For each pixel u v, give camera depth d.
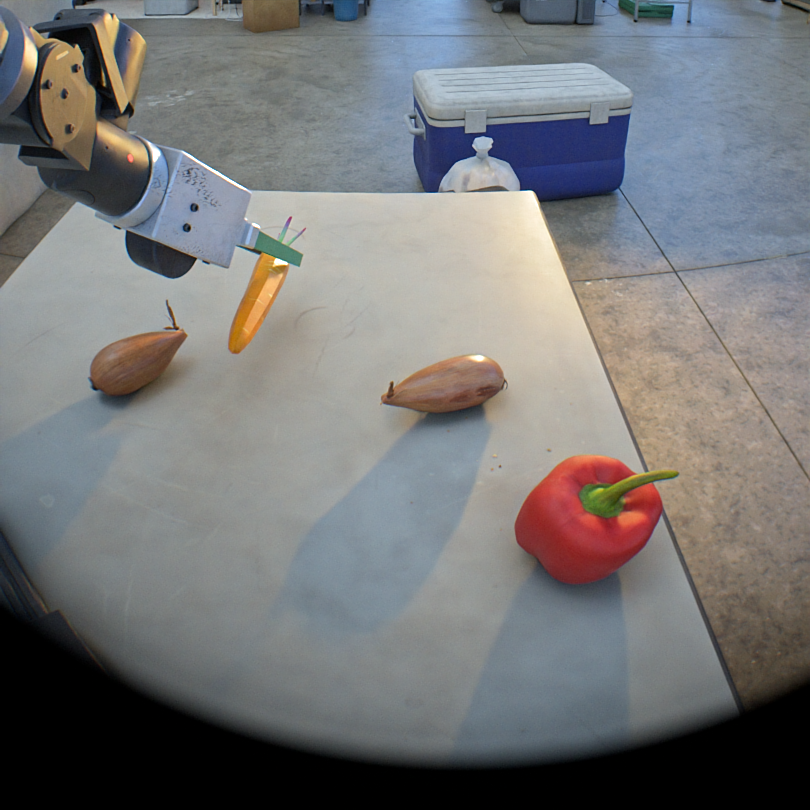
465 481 0.369
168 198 0.376
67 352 0.444
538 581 0.282
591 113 2.191
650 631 0.235
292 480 0.357
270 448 0.385
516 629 0.246
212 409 0.416
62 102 0.277
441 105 2.081
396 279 0.621
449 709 0.189
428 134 2.139
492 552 0.306
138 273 0.584
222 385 0.445
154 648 0.198
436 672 0.215
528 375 0.483
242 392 0.440
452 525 0.329
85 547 0.257
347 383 0.466
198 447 0.373
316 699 0.188
